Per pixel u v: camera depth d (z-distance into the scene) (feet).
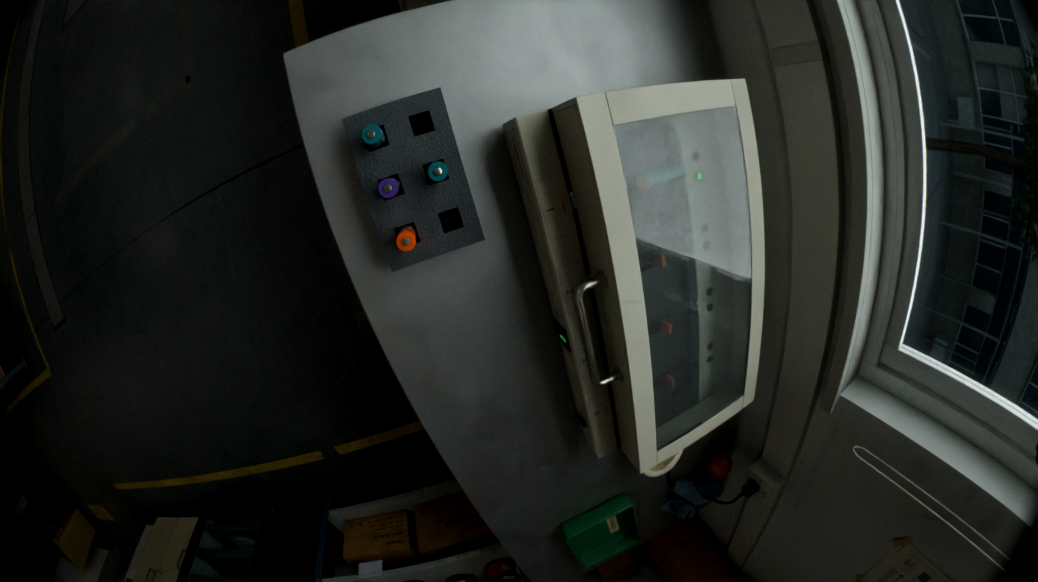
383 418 4.122
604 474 1.848
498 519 1.724
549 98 1.214
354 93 1.022
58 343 2.039
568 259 1.177
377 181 1.027
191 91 2.434
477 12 1.053
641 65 1.272
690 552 2.672
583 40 1.183
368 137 0.883
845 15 0.667
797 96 1.040
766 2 0.936
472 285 1.320
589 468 1.791
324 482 4.124
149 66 2.063
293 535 3.662
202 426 3.360
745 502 2.232
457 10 1.032
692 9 1.258
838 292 1.192
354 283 1.192
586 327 1.124
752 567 2.141
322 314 3.587
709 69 1.363
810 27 0.816
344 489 4.245
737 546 2.275
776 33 0.980
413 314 1.284
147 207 2.551
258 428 3.643
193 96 2.463
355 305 3.676
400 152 1.024
